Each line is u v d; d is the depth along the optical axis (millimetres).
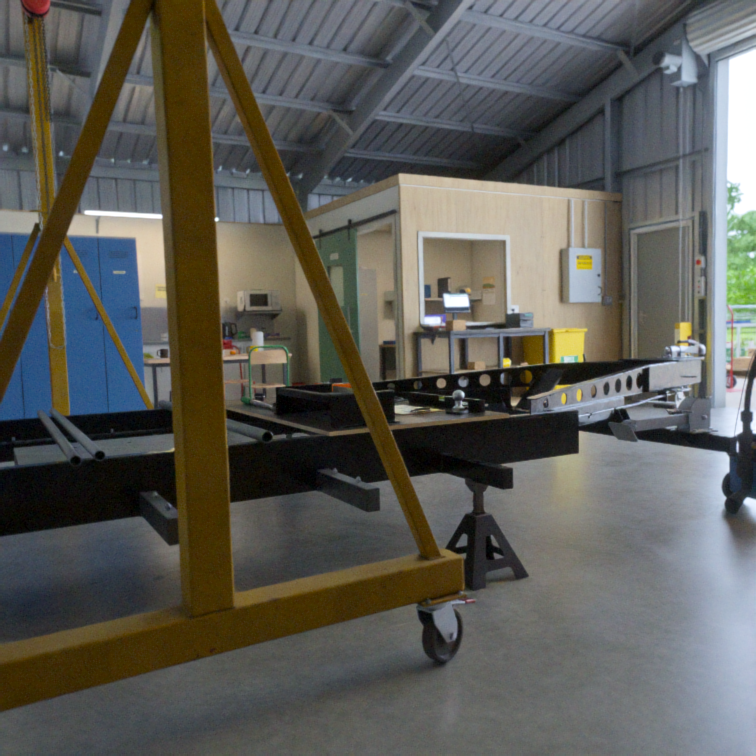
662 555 2860
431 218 7317
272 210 9722
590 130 9006
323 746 1619
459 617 2036
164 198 1572
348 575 1833
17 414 5625
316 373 9232
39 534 3476
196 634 1599
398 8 6810
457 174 10626
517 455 3030
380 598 1831
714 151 7388
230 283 9207
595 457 4988
